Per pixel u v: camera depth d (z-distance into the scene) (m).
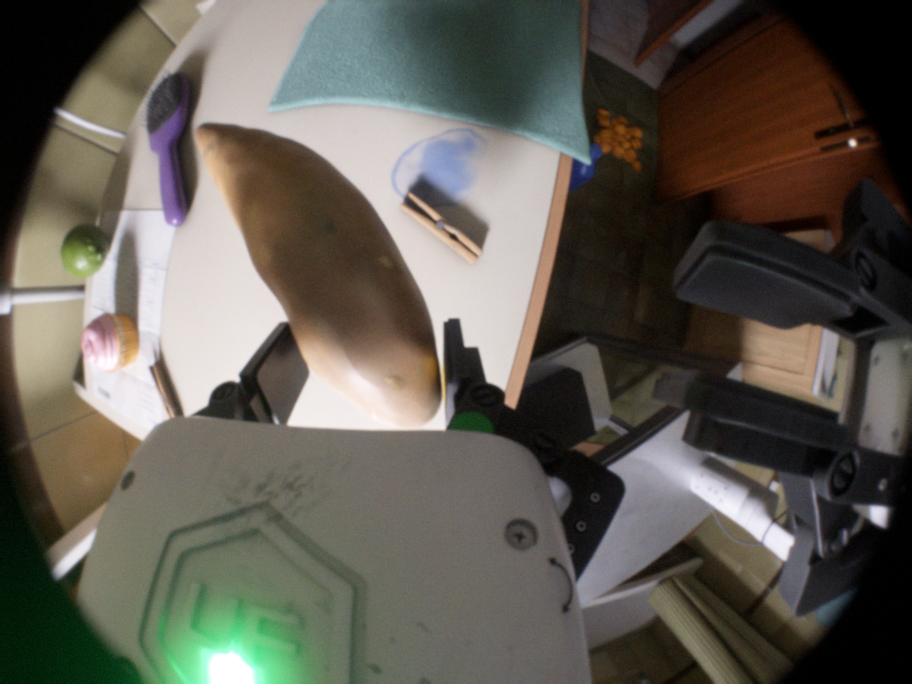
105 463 0.202
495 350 0.226
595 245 1.166
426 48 0.173
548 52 0.187
